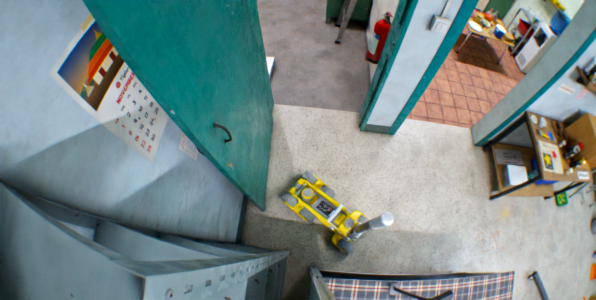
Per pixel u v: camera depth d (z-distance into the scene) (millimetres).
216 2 694
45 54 249
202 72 672
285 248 1779
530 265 1527
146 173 646
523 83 1378
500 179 1789
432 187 1961
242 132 1182
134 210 587
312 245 1788
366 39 2749
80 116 374
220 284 258
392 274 1500
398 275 1457
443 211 1863
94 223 416
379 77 1561
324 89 2410
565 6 1544
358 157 2096
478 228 1770
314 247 1781
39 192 265
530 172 1716
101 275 130
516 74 2620
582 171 1170
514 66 2695
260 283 644
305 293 1624
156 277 129
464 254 1682
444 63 2613
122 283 129
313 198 1858
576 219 1634
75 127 363
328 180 2012
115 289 127
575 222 1620
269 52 2649
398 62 1357
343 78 2473
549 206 1772
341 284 1023
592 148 967
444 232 1783
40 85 254
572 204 1731
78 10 297
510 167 1722
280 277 1252
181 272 164
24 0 156
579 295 1145
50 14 230
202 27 627
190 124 618
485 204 1862
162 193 741
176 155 824
